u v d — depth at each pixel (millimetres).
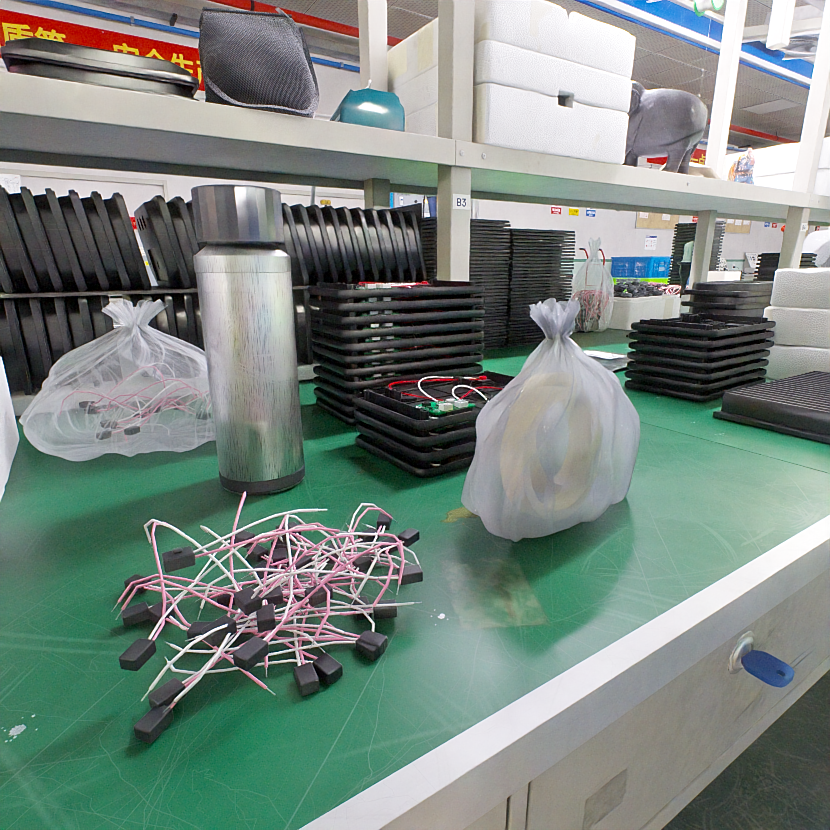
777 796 934
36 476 446
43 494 411
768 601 304
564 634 252
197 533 349
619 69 927
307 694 218
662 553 322
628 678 232
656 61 5937
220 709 210
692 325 675
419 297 654
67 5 3854
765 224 9988
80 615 268
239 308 363
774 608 324
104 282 640
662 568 306
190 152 775
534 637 250
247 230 355
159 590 278
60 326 626
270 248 372
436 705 212
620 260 6844
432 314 596
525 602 276
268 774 183
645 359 722
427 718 206
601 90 910
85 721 205
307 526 260
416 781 180
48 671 231
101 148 746
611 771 253
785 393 592
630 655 237
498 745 193
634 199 1366
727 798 931
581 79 880
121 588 290
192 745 195
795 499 395
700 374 665
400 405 462
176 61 4354
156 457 489
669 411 632
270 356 380
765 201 1292
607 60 906
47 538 344
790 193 1349
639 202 1433
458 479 435
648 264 6521
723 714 318
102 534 349
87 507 388
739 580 293
